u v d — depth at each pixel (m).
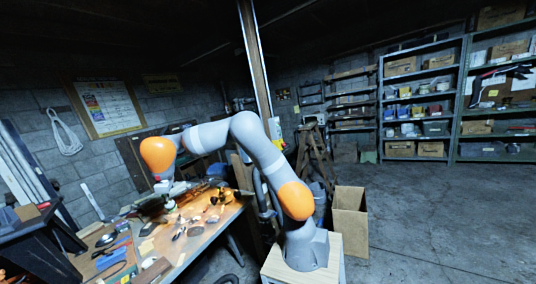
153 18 1.812
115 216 1.324
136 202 1.480
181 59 2.284
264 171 0.747
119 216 1.337
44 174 1.800
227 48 2.226
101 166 2.168
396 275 1.407
